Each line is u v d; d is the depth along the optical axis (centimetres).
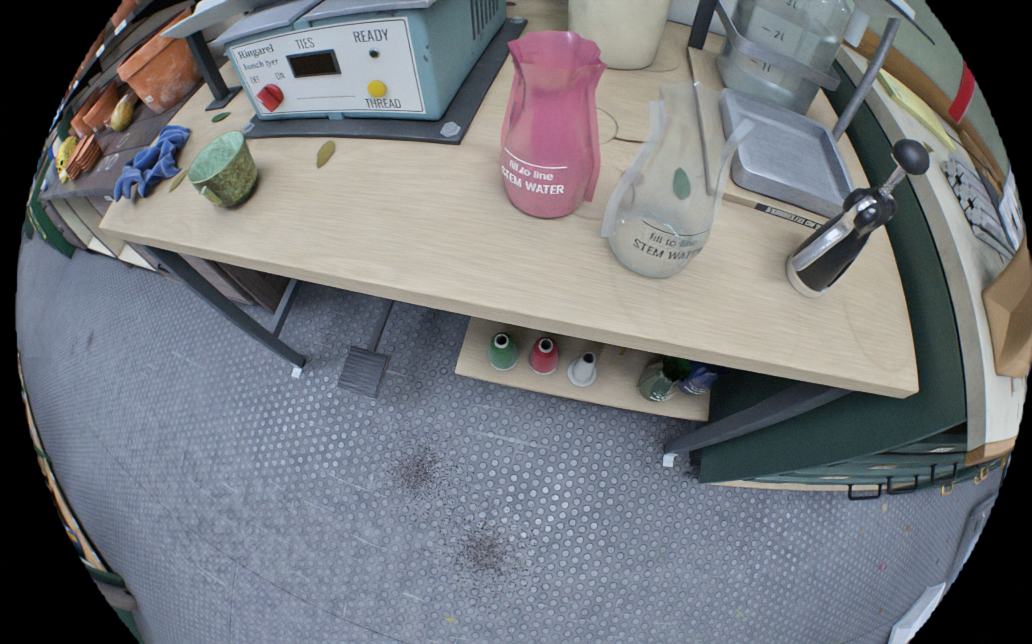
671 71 47.7
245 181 34.4
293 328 116.7
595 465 100.3
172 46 48.9
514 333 93.1
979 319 19.9
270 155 40.2
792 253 32.6
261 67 33.5
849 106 33.9
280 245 34.1
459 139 38.8
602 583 86.2
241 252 33.9
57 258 138.3
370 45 31.1
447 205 35.7
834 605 73.9
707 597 82.3
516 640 79.0
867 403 38.3
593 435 103.9
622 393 86.9
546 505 95.8
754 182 34.4
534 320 32.0
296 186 37.5
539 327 33.0
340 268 32.8
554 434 104.0
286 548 86.8
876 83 38.5
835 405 45.5
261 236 34.6
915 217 31.8
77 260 134.6
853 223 22.9
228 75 53.0
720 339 30.1
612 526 93.0
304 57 32.3
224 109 46.8
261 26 27.8
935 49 28.0
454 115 40.6
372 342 99.4
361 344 114.7
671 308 31.3
